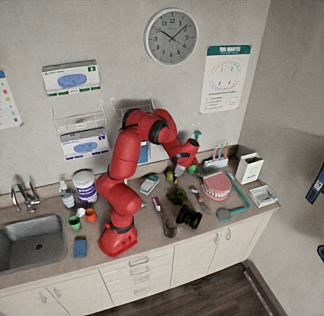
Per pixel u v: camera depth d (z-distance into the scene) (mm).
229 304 1741
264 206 1419
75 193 1481
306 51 1026
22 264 1230
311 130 1104
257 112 1470
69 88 1003
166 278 1577
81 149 1224
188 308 1722
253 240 1696
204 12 1080
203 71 1289
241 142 1708
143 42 1082
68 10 890
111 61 1088
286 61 1154
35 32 897
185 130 1513
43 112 1123
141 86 1223
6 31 856
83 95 1145
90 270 1121
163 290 1718
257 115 1476
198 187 1543
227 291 1824
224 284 1871
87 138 1203
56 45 958
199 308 1722
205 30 1141
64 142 1170
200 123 1519
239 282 1881
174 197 1440
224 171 1667
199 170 1672
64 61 1012
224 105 1490
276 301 1591
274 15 1146
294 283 1404
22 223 1290
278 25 1140
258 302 1745
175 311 1704
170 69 1217
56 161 1325
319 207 1139
